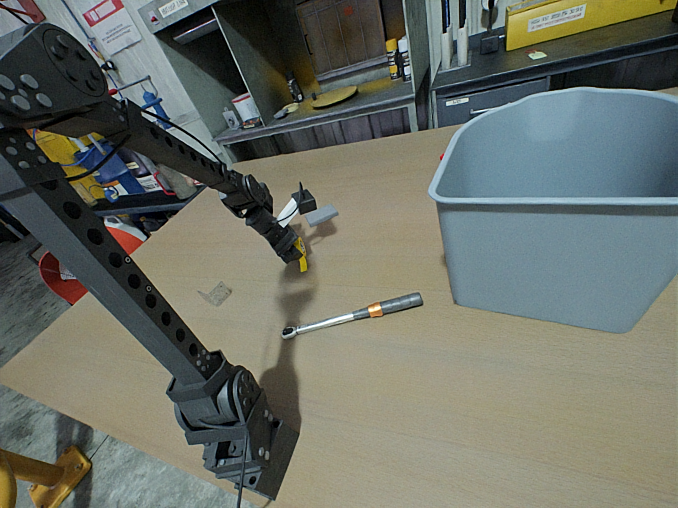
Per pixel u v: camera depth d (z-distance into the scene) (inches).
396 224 32.11
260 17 71.70
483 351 19.29
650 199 11.37
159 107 85.59
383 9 66.13
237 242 39.54
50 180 9.46
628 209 12.09
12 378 32.10
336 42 72.80
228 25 62.64
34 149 9.22
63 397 27.63
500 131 22.50
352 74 77.42
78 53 10.63
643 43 43.62
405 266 27.05
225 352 25.81
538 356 18.09
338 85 80.46
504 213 14.63
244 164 63.77
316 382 21.17
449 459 15.65
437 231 29.30
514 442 15.37
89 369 29.46
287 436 17.60
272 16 74.18
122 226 110.88
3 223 186.07
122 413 24.24
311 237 35.15
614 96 18.57
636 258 13.56
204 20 64.11
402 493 15.19
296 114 73.75
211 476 18.56
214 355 15.34
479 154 22.97
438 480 15.15
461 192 22.52
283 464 17.26
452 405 17.50
